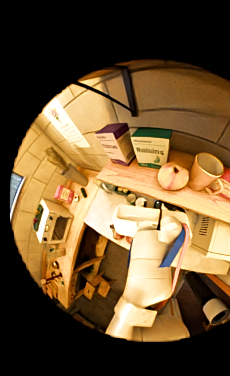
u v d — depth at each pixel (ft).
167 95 0.385
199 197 0.744
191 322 1.929
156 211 0.693
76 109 0.520
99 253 3.917
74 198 2.332
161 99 0.434
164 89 0.337
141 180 0.845
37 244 1.303
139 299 0.166
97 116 0.686
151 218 0.626
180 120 0.591
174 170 0.599
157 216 0.643
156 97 0.424
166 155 0.653
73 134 1.036
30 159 0.816
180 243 0.355
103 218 2.135
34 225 1.117
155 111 0.570
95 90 0.188
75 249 1.852
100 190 2.450
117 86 0.326
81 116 0.656
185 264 1.615
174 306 2.371
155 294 0.189
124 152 0.737
